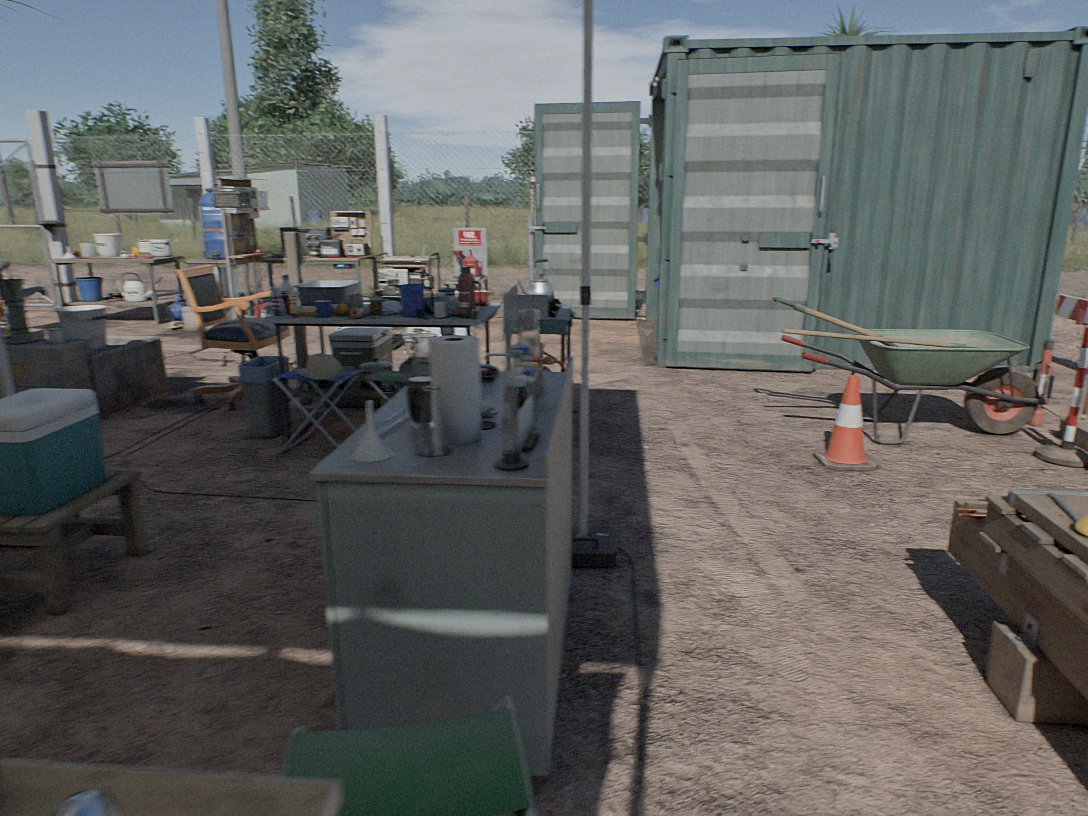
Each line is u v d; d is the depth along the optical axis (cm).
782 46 544.3
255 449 415.0
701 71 544.3
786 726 195.9
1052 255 564.4
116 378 483.2
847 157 560.1
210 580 272.5
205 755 186.7
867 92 550.4
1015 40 530.2
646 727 195.8
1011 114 543.2
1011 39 530.3
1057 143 548.4
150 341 518.2
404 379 395.7
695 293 585.8
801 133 542.4
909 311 585.0
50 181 878.0
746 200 563.1
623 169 801.1
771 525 315.6
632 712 201.5
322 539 159.4
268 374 422.8
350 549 159.2
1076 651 179.1
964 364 403.6
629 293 833.1
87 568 281.8
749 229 565.9
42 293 467.6
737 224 566.7
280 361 414.4
